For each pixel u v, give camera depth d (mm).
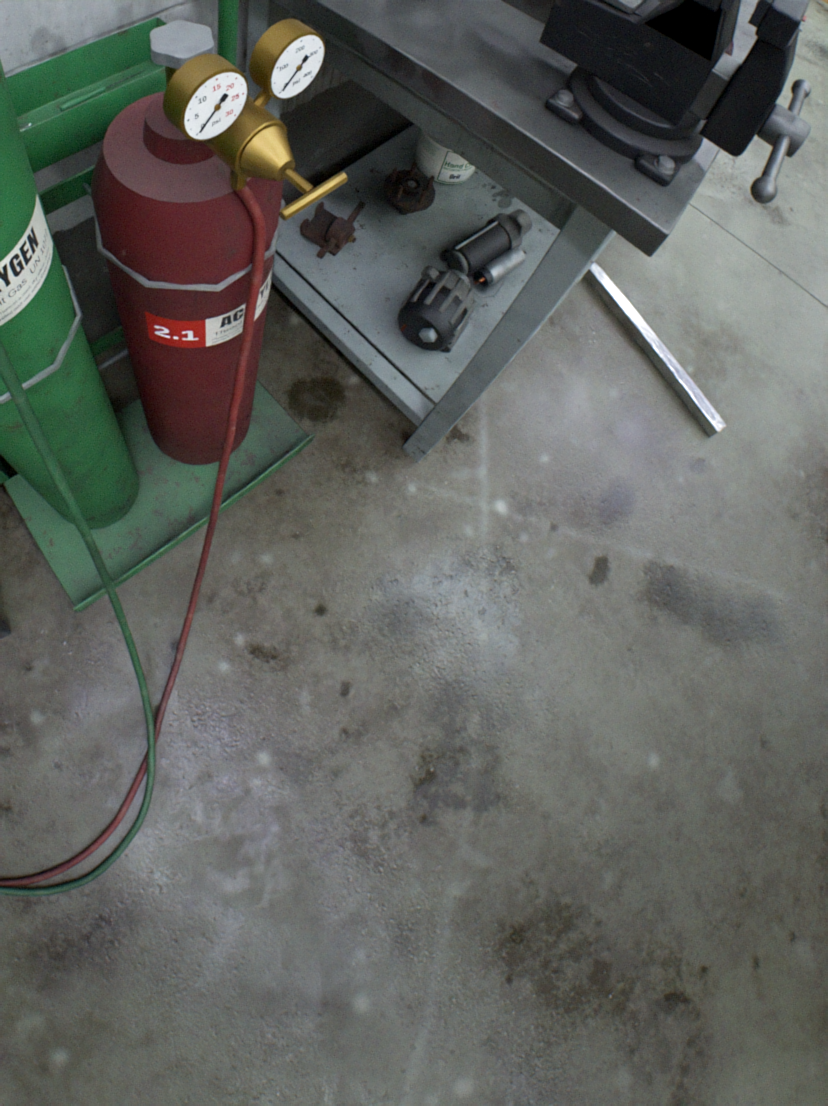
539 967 453
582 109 599
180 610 948
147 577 992
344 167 1686
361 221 1442
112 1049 395
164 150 596
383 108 1633
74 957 495
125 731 782
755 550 923
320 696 831
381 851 626
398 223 1438
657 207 516
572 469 1122
